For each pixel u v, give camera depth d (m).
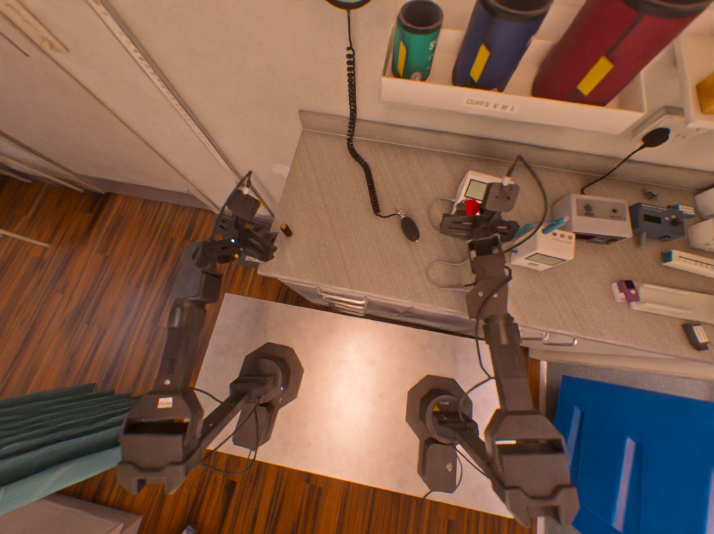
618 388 0.997
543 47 0.449
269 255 0.527
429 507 1.298
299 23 0.552
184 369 0.371
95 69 0.782
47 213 1.775
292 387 0.758
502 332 0.380
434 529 1.273
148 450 0.335
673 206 0.719
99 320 1.573
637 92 0.418
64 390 1.136
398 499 1.308
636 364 0.898
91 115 1.010
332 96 0.707
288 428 0.737
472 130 0.721
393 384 0.764
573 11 0.447
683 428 0.772
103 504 1.322
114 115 0.967
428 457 0.666
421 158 0.788
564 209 0.680
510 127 0.688
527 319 0.655
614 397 0.999
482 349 0.786
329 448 0.722
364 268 0.698
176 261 1.667
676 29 0.312
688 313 0.630
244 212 0.462
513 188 0.400
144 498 1.326
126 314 1.581
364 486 1.325
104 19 0.610
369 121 0.754
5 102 1.042
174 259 1.671
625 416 0.938
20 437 0.765
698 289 0.669
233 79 0.718
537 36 0.490
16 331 1.563
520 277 0.685
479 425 0.732
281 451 0.722
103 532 1.122
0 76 0.902
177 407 0.349
